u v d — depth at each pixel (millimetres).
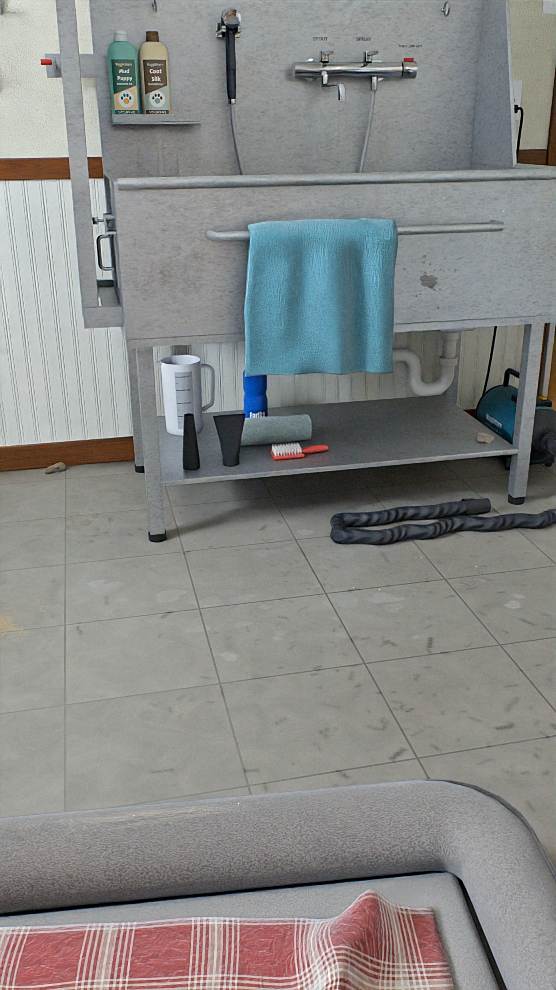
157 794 1474
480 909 1094
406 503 2593
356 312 2143
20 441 2849
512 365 3136
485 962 1062
